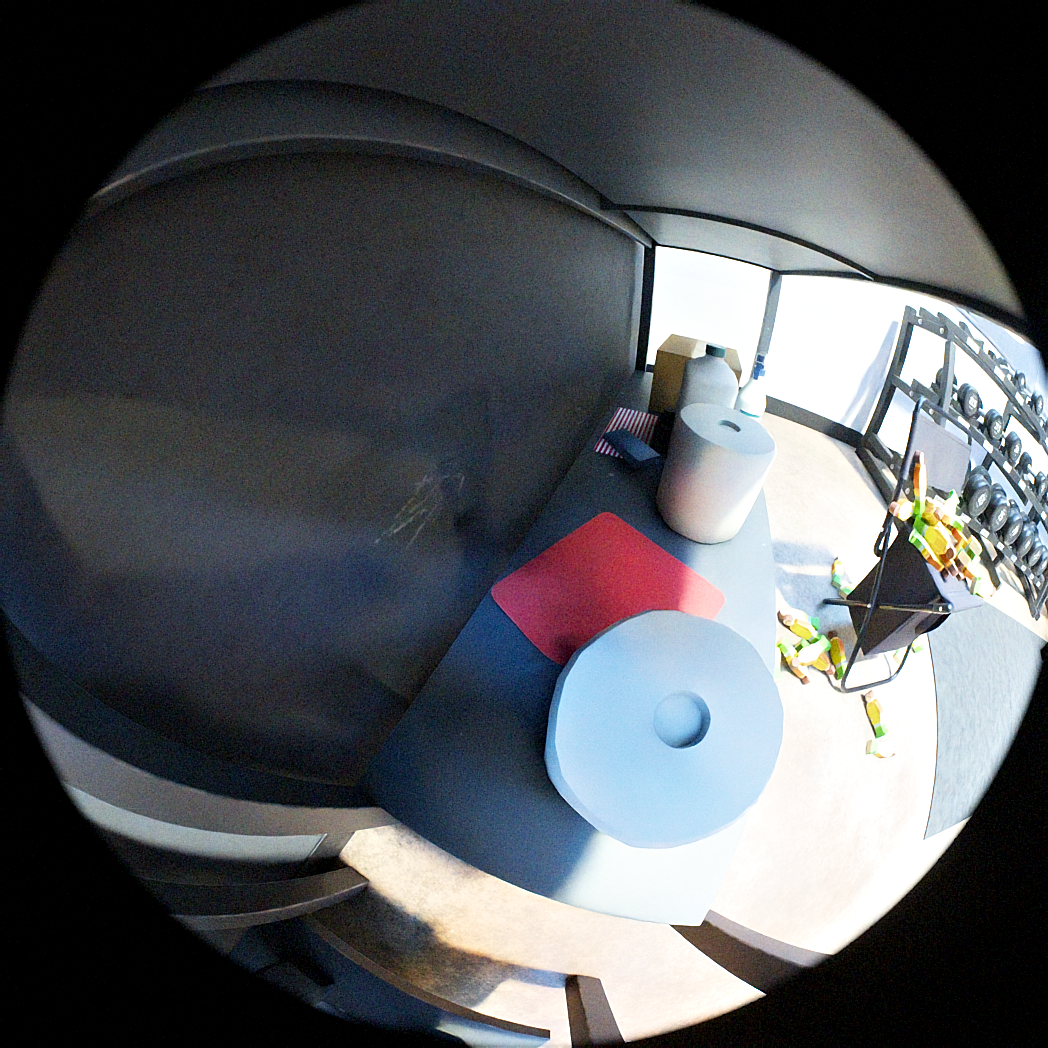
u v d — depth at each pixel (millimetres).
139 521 89
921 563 269
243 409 142
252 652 177
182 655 117
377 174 136
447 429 343
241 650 167
